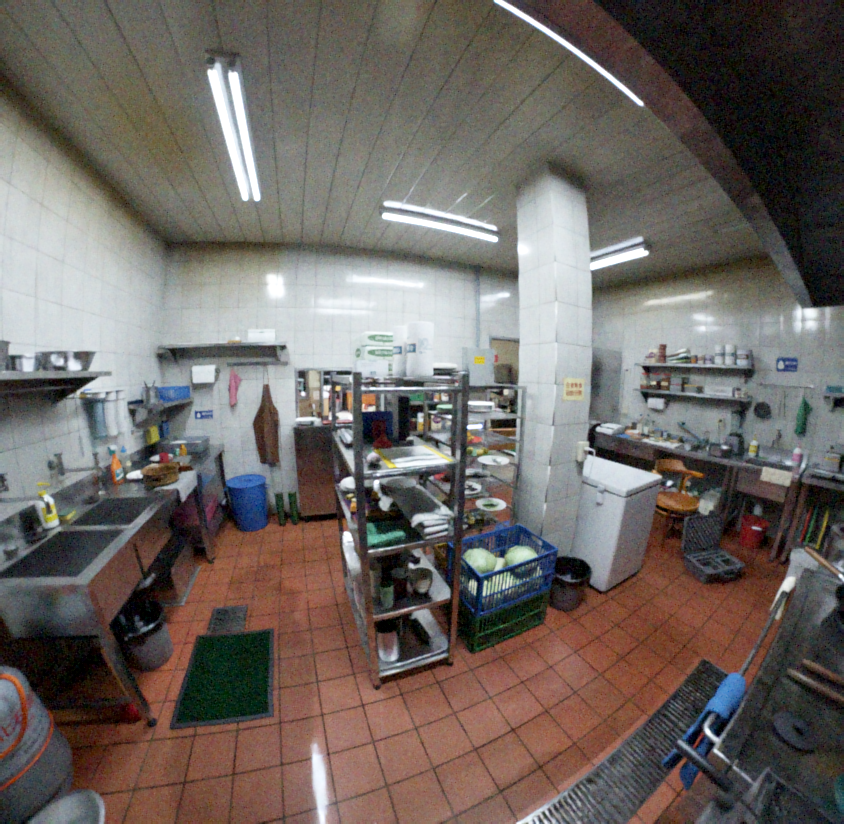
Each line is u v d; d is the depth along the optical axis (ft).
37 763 1.390
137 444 6.555
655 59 0.650
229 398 9.349
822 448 5.822
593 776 2.432
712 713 1.498
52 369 3.116
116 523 4.482
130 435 6.219
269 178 5.612
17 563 2.215
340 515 6.375
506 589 4.850
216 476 9.420
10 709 1.369
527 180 5.791
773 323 6.982
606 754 2.677
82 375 3.383
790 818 0.603
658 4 0.848
